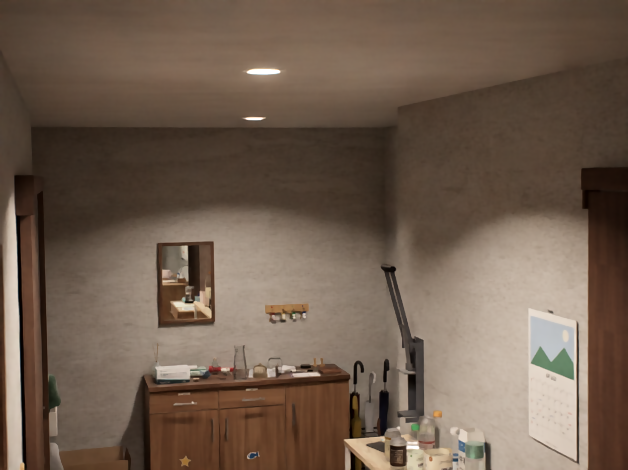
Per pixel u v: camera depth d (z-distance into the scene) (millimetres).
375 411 6349
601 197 2678
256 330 6128
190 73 2880
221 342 6079
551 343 3042
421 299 4154
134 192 5899
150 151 5908
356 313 6281
